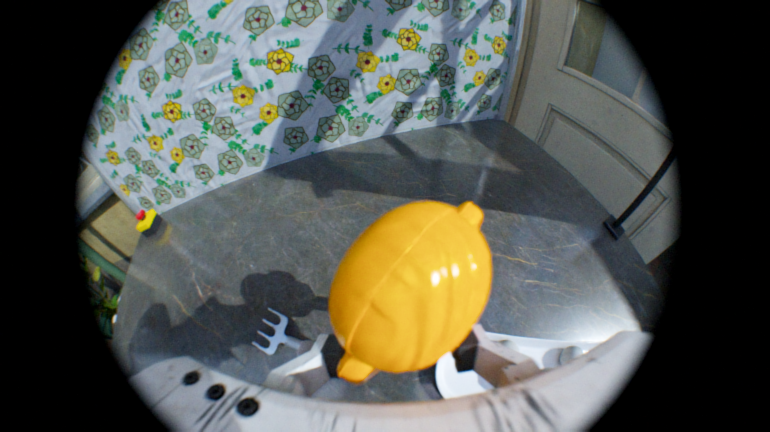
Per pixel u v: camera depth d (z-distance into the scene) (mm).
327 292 301
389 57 418
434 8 336
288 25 297
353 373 60
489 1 324
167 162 387
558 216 347
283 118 456
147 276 317
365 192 438
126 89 197
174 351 212
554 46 427
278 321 271
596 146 466
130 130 266
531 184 415
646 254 332
